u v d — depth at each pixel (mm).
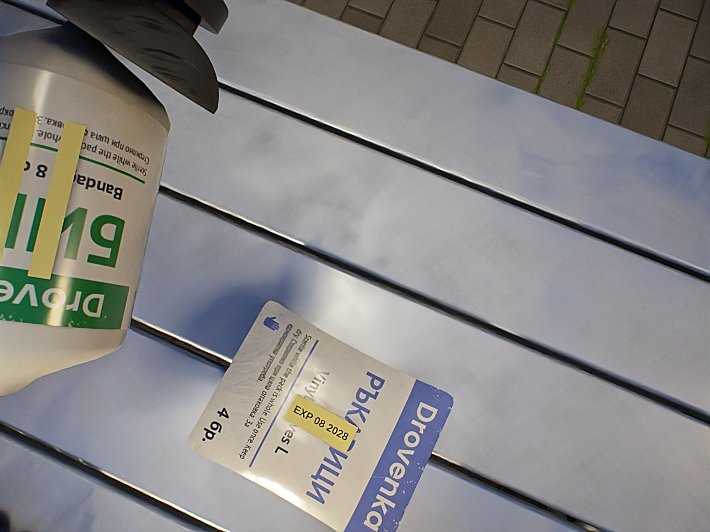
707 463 238
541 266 261
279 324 241
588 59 1099
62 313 99
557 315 255
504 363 248
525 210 269
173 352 248
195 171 272
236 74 287
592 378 247
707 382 247
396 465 224
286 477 221
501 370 248
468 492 234
